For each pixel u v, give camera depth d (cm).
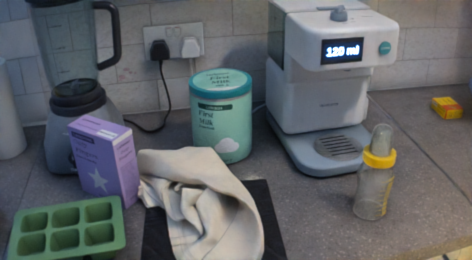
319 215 75.2
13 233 65.3
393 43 75.6
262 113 110.3
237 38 107.2
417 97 117.5
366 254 66.1
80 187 83.7
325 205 77.6
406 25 113.5
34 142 99.7
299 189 82.1
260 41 108.7
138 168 81.9
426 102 114.5
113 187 76.3
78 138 75.2
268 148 95.5
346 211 75.8
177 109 113.4
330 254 66.6
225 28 105.4
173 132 102.7
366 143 90.6
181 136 100.9
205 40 106.0
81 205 72.4
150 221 74.6
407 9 111.1
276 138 99.2
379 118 106.7
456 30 117.0
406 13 111.7
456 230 69.1
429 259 75.2
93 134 72.4
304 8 82.9
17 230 66.1
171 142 98.6
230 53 108.8
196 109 85.6
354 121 95.6
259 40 108.5
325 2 87.8
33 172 88.3
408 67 120.3
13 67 99.5
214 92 81.6
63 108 81.6
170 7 100.3
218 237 68.6
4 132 90.0
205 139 87.6
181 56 103.3
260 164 90.0
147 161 80.1
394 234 69.7
